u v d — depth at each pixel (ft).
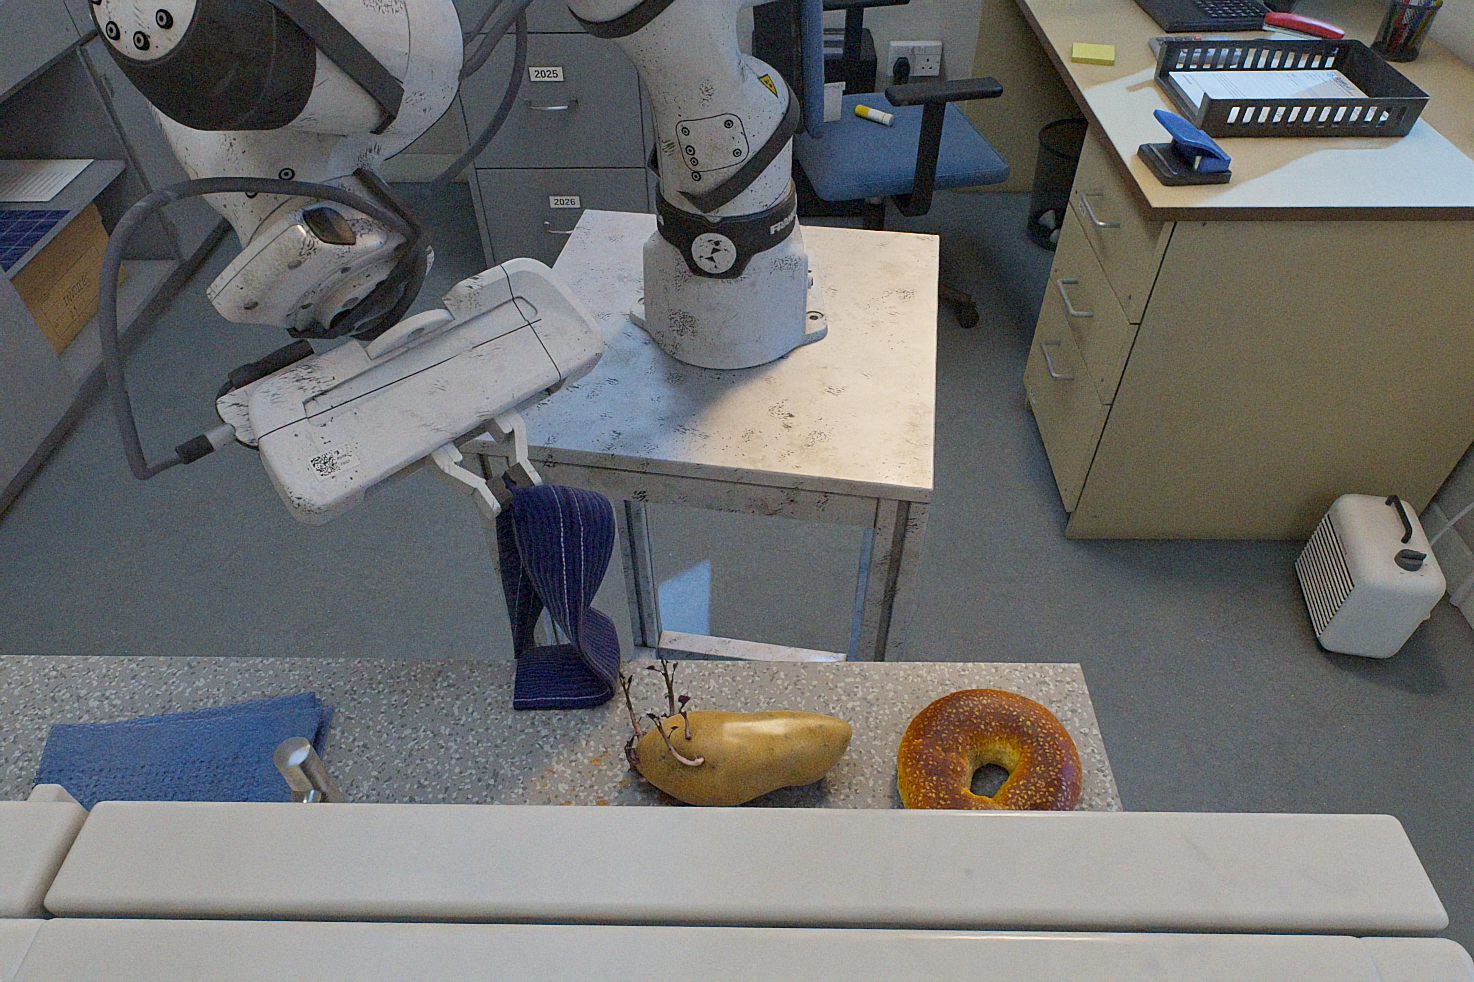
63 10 6.818
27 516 6.492
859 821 0.807
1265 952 0.722
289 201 1.629
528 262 1.830
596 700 1.897
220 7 1.264
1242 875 0.770
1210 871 0.773
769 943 0.731
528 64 7.109
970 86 6.078
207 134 1.637
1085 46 5.929
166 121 1.675
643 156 7.598
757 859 0.785
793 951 0.726
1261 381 5.296
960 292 7.824
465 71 1.701
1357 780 4.977
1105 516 6.072
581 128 7.445
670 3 2.021
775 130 2.371
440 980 0.715
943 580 5.984
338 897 0.767
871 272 3.127
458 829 0.807
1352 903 0.753
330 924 0.748
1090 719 1.872
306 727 1.829
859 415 2.606
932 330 2.888
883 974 0.714
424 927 0.745
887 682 1.940
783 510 2.548
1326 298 4.913
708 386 2.706
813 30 5.910
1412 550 5.034
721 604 5.869
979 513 6.399
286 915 0.768
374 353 1.673
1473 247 4.694
